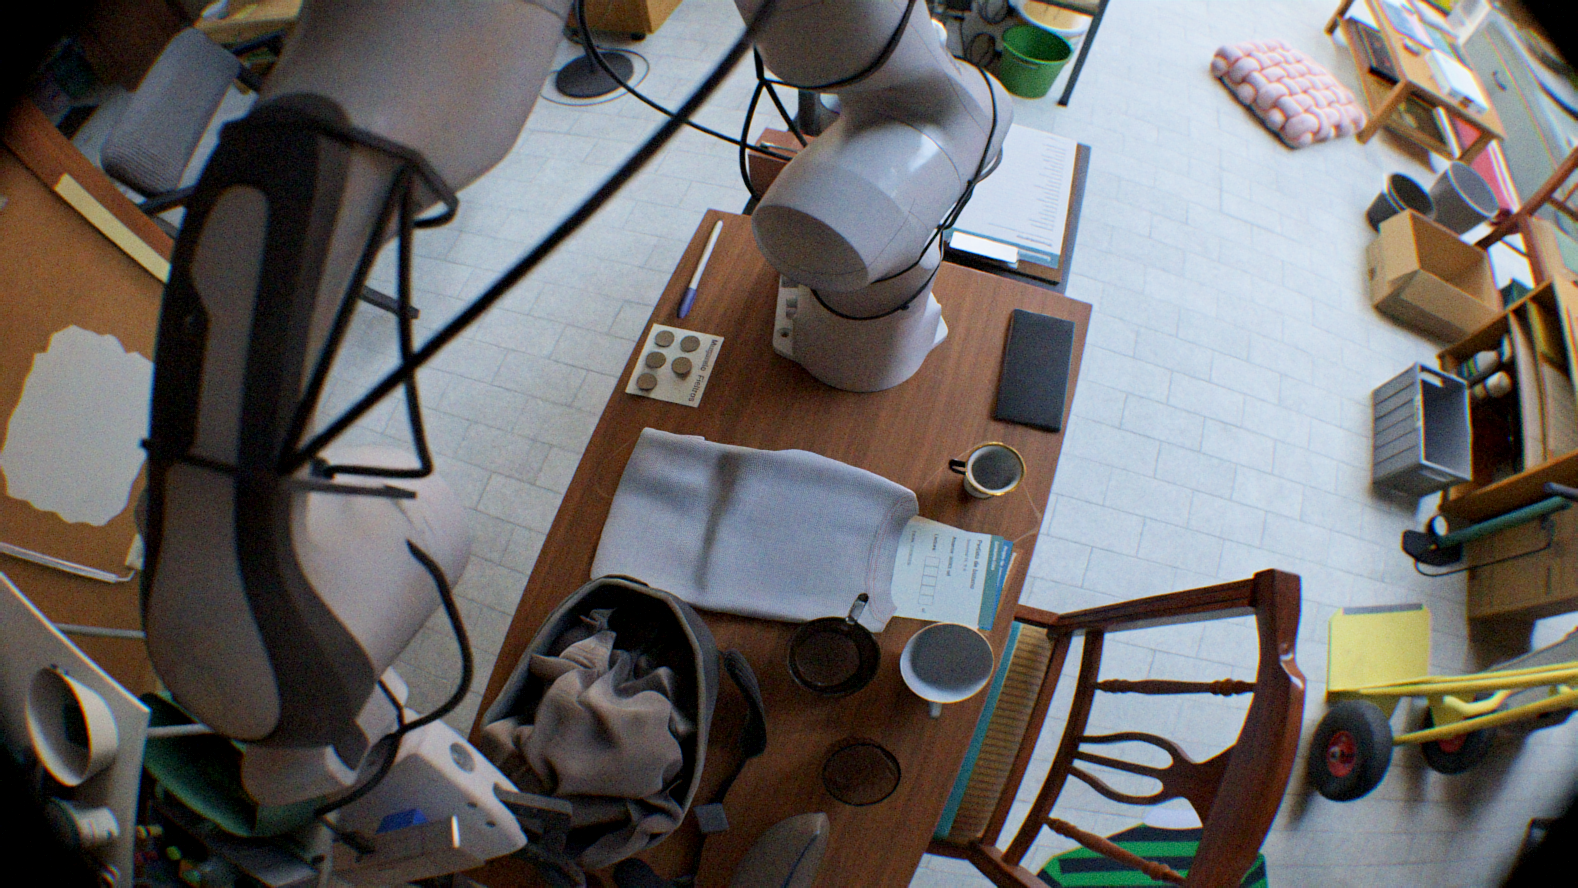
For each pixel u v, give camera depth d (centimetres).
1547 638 141.2
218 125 202.7
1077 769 85.7
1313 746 133.5
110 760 64.6
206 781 117.4
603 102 195.6
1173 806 133.9
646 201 183.0
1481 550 146.2
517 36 22.5
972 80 50.0
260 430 18.9
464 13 20.5
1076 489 158.4
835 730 72.5
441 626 147.1
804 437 83.0
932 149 50.4
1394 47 167.6
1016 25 184.7
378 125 19.5
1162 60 208.2
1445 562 149.5
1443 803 127.4
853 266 50.2
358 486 23.9
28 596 86.2
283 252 18.1
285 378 19.0
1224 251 180.8
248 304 18.2
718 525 77.9
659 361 85.6
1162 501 157.5
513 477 158.5
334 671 21.3
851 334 74.5
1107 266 177.8
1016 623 103.9
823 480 80.1
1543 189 132.7
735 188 184.3
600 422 83.5
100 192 84.2
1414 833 125.3
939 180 51.1
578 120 193.5
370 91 19.3
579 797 59.5
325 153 18.1
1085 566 152.7
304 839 127.4
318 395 19.2
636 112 194.2
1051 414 83.2
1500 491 133.6
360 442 160.9
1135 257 179.0
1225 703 141.6
